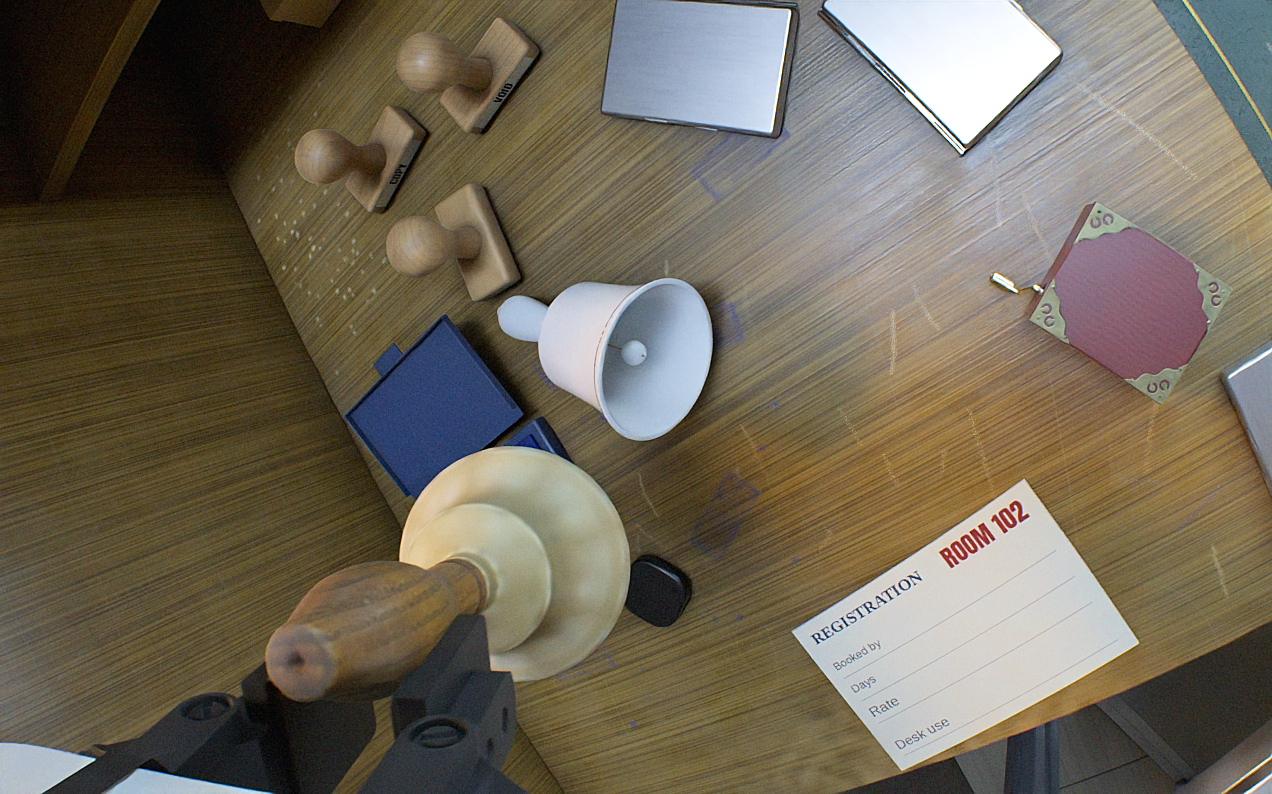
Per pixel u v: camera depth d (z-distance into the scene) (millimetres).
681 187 386
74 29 355
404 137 436
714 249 384
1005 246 323
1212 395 291
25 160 402
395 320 486
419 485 479
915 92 316
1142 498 312
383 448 479
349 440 521
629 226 402
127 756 87
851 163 346
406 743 109
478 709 130
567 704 484
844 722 399
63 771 80
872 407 363
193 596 376
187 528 393
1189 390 296
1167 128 280
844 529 381
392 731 429
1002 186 318
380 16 450
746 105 351
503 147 427
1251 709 711
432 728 115
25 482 327
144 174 479
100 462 368
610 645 459
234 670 373
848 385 367
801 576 395
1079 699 339
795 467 386
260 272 528
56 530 331
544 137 415
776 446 389
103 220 436
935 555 360
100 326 404
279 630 111
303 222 510
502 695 141
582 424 437
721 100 356
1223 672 724
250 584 408
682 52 359
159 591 362
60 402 363
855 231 352
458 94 414
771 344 380
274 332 513
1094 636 330
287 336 521
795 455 385
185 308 461
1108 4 281
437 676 127
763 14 338
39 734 275
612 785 482
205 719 114
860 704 391
